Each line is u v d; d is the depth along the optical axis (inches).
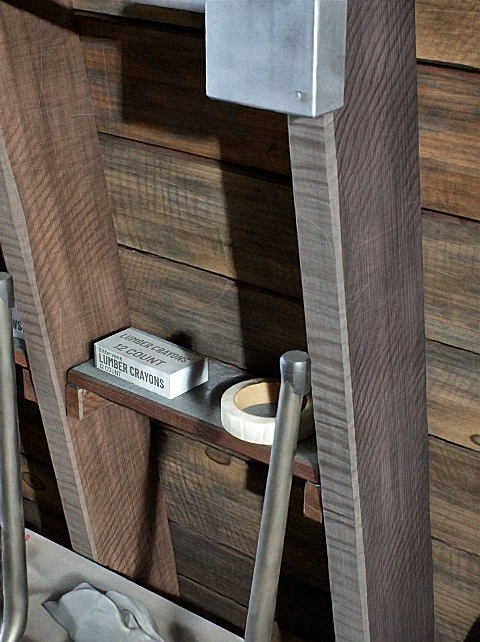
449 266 44.91
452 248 44.42
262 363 54.16
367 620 49.54
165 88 49.55
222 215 51.09
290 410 38.78
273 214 49.20
